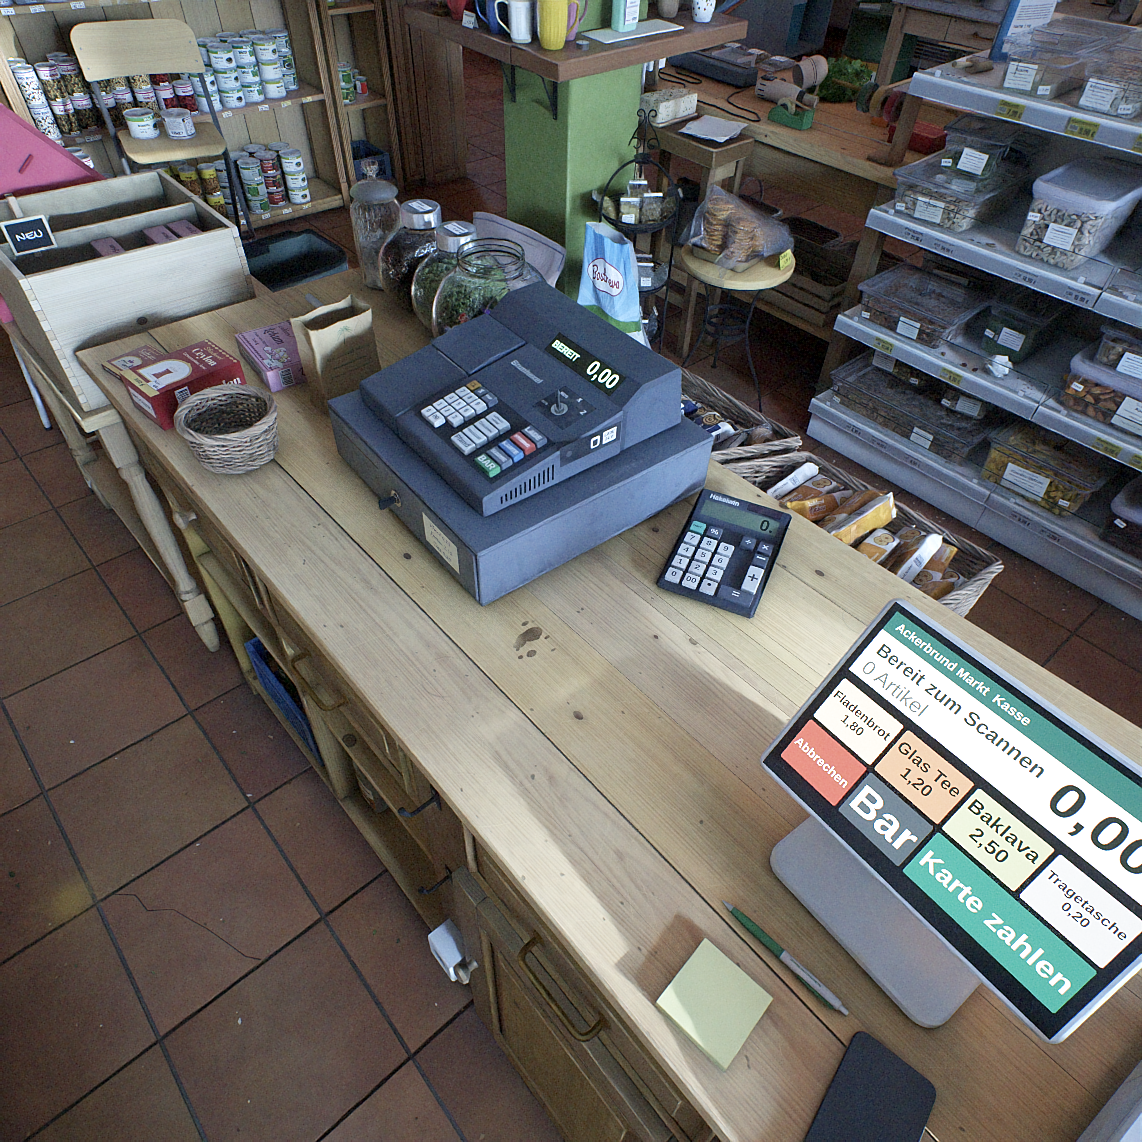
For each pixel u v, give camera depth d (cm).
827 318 301.8
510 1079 148.7
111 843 177.9
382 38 386.5
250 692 206.5
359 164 414.9
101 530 246.6
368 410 118.5
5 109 188.1
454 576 108.5
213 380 133.1
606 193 291.3
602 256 259.6
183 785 187.9
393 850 167.7
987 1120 68.4
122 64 303.0
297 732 184.3
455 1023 154.8
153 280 152.4
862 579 112.2
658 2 260.0
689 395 199.5
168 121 300.6
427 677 98.2
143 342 149.9
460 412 109.2
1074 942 63.3
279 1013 155.3
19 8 299.7
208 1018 154.5
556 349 116.0
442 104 425.2
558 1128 134.8
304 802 185.6
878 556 147.6
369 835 169.9
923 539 150.1
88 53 296.9
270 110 398.1
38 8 302.9
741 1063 70.5
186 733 197.6
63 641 216.4
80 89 326.8
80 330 149.0
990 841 67.4
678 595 109.1
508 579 105.2
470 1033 153.7
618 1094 90.2
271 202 401.0
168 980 159.0
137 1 320.1
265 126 400.5
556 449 104.0
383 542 114.6
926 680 72.2
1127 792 62.9
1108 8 388.1
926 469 257.5
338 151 401.5
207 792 186.8
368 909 169.1
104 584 231.5
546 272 272.7
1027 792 66.5
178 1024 154.0
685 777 89.6
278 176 394.6
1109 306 200.3
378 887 172.4
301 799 186.1
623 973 75.2
